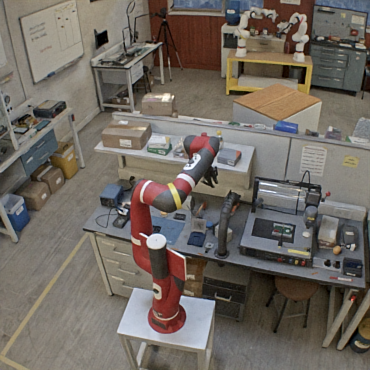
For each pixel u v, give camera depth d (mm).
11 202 3432
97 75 5008
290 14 5551
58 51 4146
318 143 2026
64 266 3003
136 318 1851
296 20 4719
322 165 2103
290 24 4945
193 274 2537
